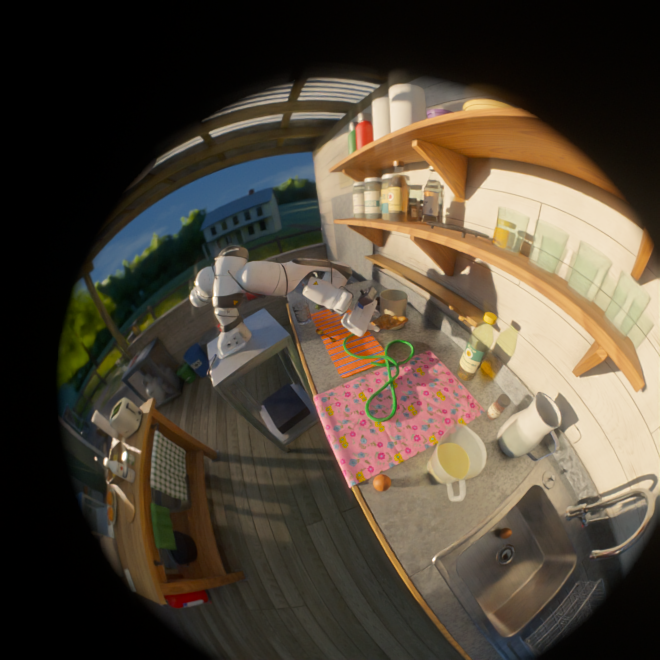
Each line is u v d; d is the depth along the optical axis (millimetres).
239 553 838
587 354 231
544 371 433
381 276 1101
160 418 745
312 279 577
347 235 1255
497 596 282
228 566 738
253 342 823
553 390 416
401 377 663
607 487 211
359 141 321
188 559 490
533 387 492
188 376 1808
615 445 204
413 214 466
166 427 792
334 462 1352
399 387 637
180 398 1737
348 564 893
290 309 1001
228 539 891
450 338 794
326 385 651
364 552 949
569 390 358
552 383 414
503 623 157
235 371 715
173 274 22157
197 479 977
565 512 306
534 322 410
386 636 495
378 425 555
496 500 394
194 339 1787
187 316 1530
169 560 529
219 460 1304
